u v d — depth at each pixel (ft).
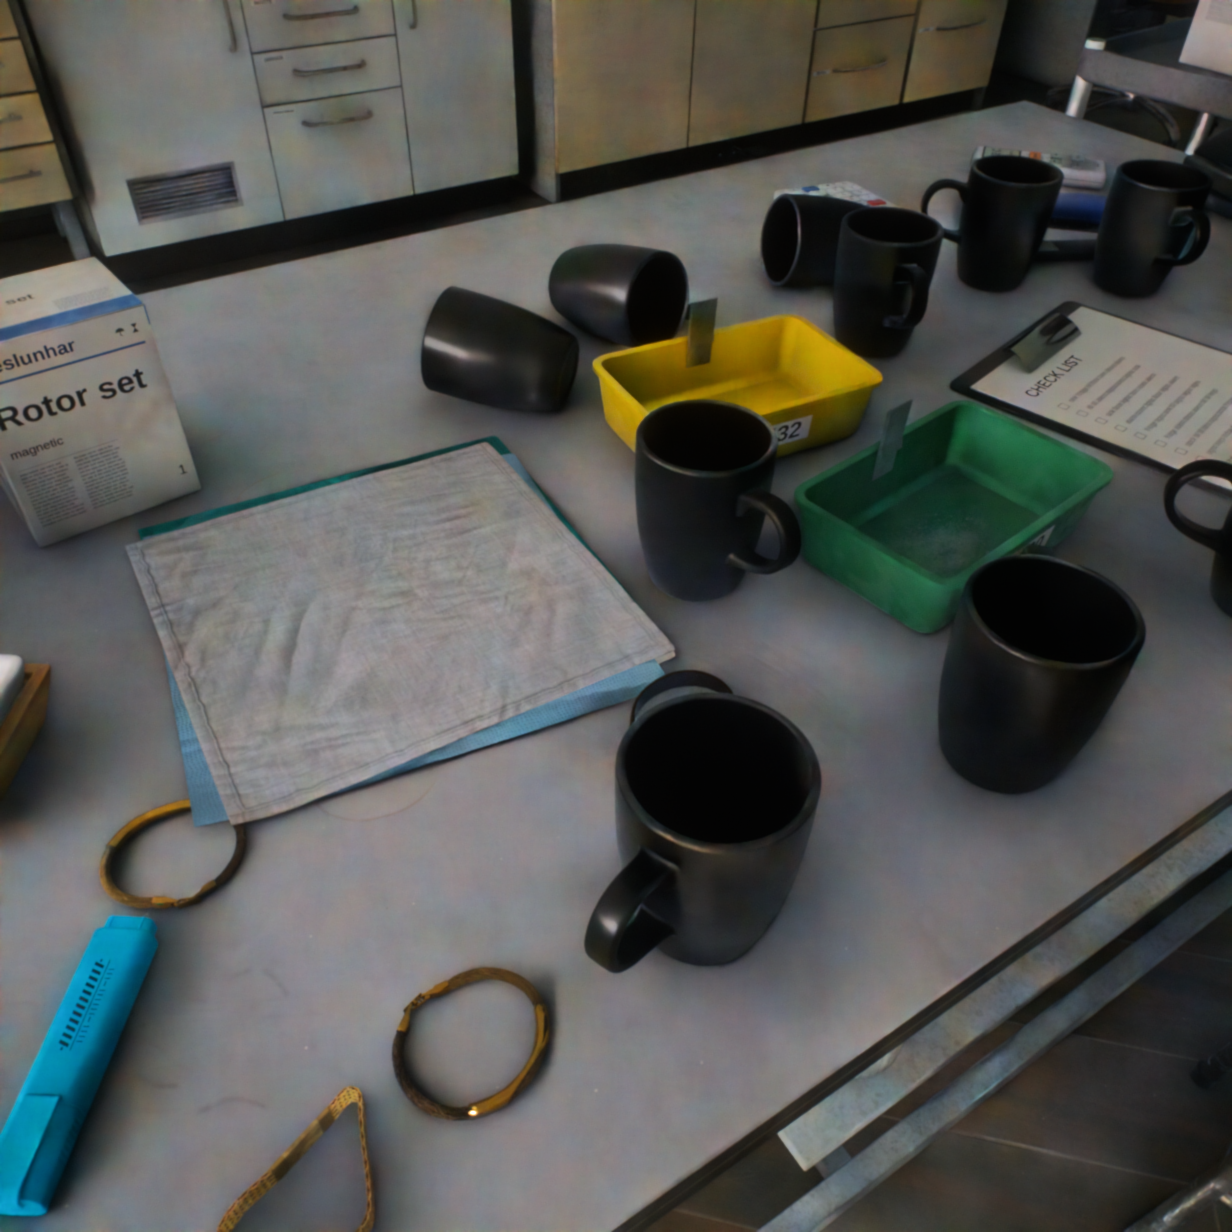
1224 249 3.513
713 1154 1.312
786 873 1.326
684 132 11.066
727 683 1.937
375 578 2.128
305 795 1.710
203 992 1.465
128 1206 1.257
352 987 1.474
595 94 10.246
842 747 1.823
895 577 1.995
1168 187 3.167
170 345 2.905
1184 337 2.998
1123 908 3.718
